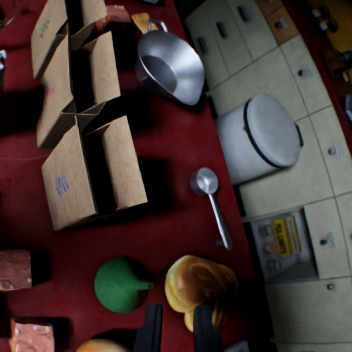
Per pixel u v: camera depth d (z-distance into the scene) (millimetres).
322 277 1492
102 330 404
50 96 368
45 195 416
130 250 471
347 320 1350
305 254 2037
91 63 382
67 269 404
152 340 171
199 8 2002
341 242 1402
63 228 385
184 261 484
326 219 1467
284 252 1917
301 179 1570
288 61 1541
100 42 353
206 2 1942
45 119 388
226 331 533
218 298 490
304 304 1582
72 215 338
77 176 317
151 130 564
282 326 1704
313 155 1501
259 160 1246
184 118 624
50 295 378
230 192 642
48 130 378
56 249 403
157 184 538
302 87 1500
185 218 553
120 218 477
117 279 413
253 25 1678
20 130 417
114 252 454
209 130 658
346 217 1376
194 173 572
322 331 1475
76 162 316
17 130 414
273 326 1760
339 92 1403
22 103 428
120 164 329
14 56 436
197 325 191
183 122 619
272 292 1763
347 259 1374
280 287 1715
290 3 1460
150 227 504
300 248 1976
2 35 428
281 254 1936
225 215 614
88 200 305
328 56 1404
